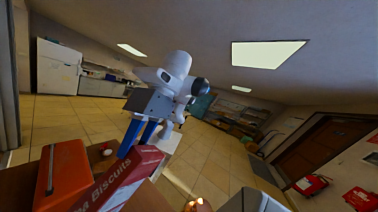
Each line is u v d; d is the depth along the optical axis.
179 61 0.219
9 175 0.324
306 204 1.177
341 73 0.893
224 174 1.489
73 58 2.201
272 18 0.601
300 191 1.210
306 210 1.142
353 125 1.442
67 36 2.317
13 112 0.812
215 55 1.320
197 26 0.877
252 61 1.156
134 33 1.436
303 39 0.675
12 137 0.886
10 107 0.787
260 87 2.144
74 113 1.840
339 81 1.023
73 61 2.227
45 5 1.445
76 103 2.265
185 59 0.230
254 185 1.459
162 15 0.878
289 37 0.694
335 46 0.652
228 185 1.308
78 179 0.277
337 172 1.125
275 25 0.639
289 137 2.152
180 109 0.808
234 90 3.558
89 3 1.047
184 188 1.078
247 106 3.776
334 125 1.672
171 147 0.833
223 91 4.272
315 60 0.835
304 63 0.917
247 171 1.746
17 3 1.332
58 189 0.244
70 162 0.314
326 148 1.552
